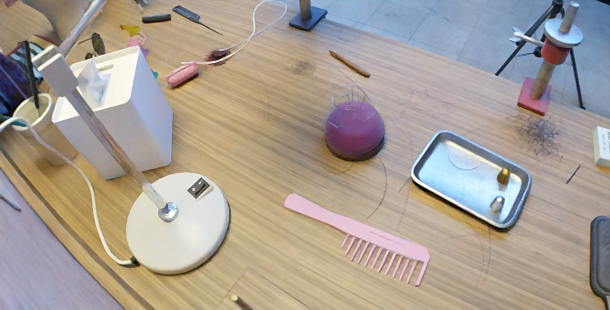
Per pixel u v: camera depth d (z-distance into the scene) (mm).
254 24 817
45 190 556
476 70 704
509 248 481
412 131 616
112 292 395
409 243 489
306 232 510
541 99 638
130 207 537
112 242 499
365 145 558
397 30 2212
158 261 462
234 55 756
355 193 547
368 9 2362
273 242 501
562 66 1990
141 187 425
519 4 2394
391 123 628
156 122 558
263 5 871
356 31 790
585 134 598
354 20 2289
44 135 533
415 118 633
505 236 493
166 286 459
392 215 522
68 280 306
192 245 475
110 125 485
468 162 570
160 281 464
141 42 807
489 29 2210
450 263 474
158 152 555
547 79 597
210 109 662
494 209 511
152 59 764
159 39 809
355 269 475
